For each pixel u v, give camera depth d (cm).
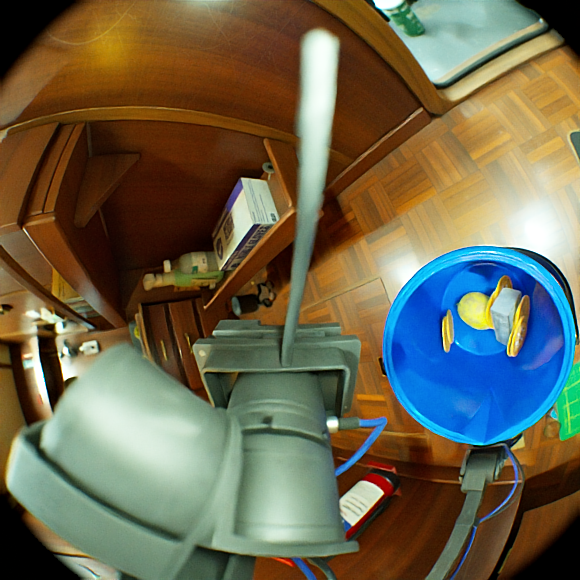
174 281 60.5
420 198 43.9
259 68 20.0
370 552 21.9
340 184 57.0
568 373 8.9
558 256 20.7
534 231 24.6
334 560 22.1
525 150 21.1
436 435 45.2
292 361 11.2
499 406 19.6
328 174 52.6
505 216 29.2
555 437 16.1
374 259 57.3
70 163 13.1
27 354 57.6
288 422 7.8
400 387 27.9
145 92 16.3
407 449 52.9
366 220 57.1
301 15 12.2
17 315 38.4
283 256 89.8
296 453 6.5
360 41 17.0
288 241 41.8
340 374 12.4
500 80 17.5
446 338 35.5
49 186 10.9
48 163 10.5
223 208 47.9
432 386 29.9
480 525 14.3
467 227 36.6
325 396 13.8
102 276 33.8
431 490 35.4
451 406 25.7
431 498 32.3
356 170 51.9
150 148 26.1
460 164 34.2
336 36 16.1
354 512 31.4
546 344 15.7
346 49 18.6
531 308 24.7
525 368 20.1
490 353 34.3
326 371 13.0
